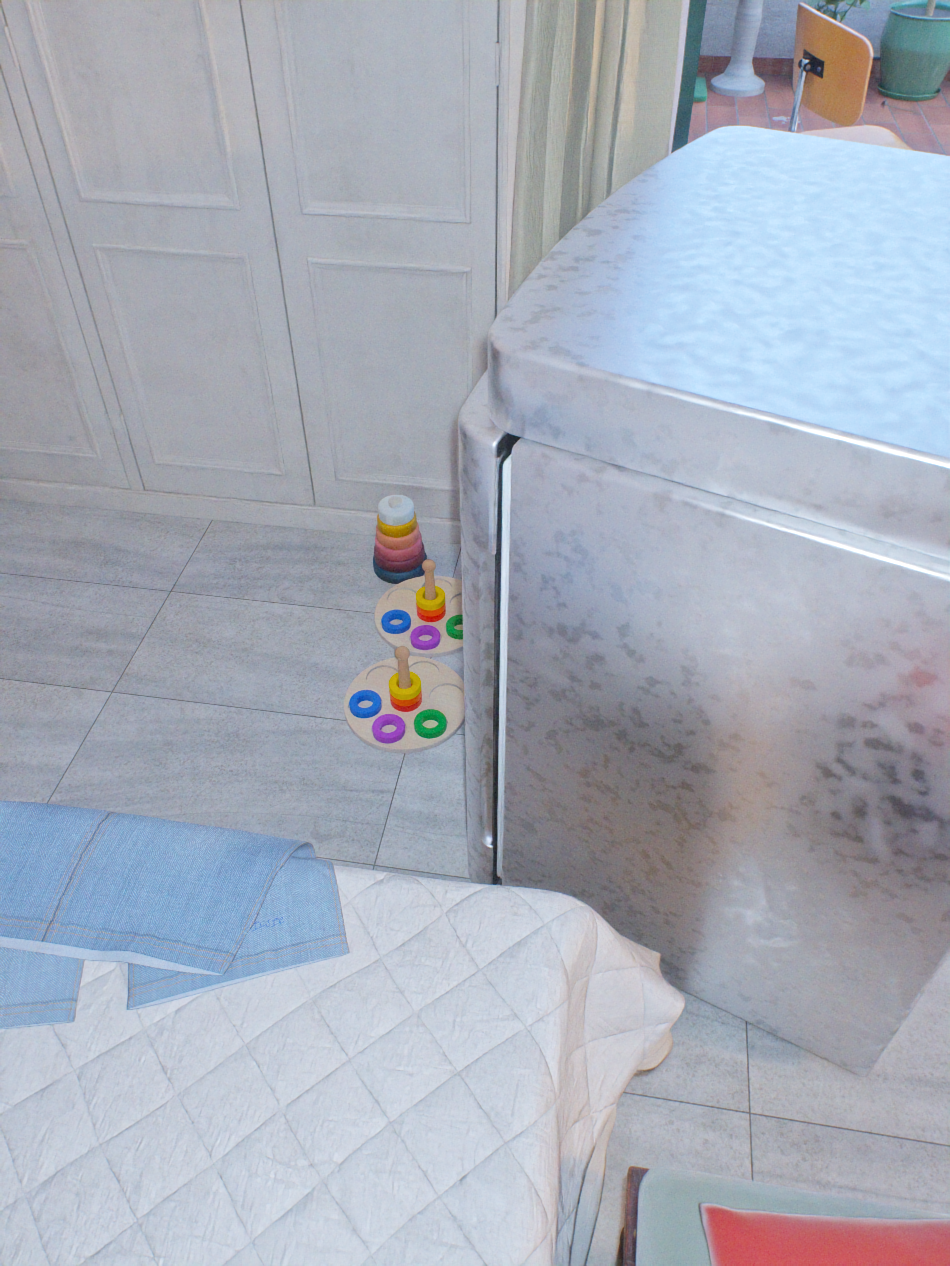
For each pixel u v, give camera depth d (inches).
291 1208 30.35
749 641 36.95
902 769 37.18
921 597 32.14
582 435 35.49
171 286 74.85
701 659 38.75
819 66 99.31
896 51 176.01
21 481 91.25
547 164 57.97
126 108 66.16
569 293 37.95
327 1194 30.62
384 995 35.30
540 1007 34.73
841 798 39.74
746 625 36.53
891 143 111.73
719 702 39.75
